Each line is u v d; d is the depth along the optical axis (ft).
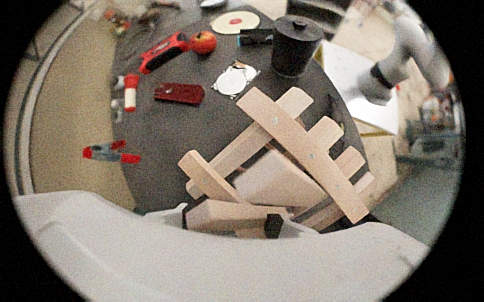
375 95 1.033
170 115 0.974
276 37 0.471
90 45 0.802
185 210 0.265
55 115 0.458
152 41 1.103
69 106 0.629
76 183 0.555
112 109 1.168
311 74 0.777
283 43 0.470
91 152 0.612
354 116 1.209
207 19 0.967
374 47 2.667
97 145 0.706
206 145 0.908
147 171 1.013
